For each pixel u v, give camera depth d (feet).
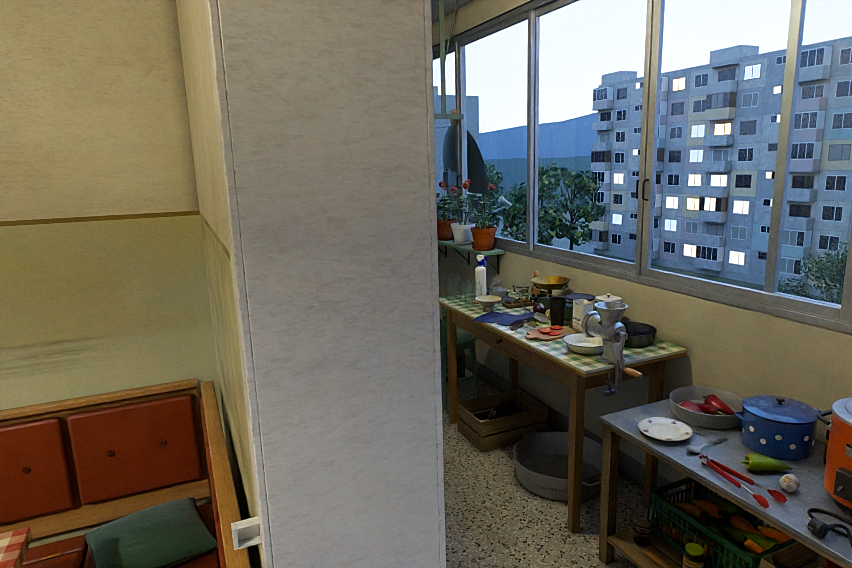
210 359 6.475
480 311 10.247
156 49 5.718
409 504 2.949
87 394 6.018
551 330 8.693
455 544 7.949
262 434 2.558
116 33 5.556
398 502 2.919
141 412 6.063
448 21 13.459
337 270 2.566
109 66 5.581
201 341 6.399
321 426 2.669
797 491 5.461
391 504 2.904
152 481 6.236
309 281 2.522
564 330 8.825
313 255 2.508
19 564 4.235
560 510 8.653
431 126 2.628
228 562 3.382
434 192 2.694
